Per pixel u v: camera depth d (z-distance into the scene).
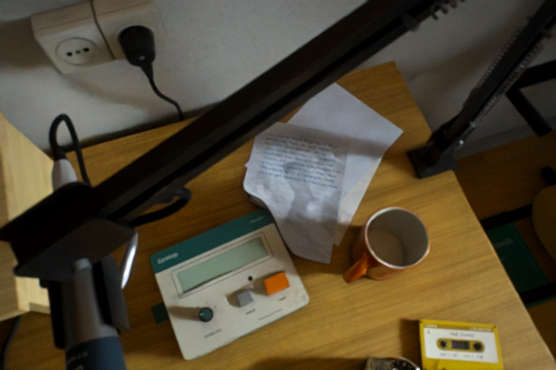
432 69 0.860
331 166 0.659
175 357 0.566
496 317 0.581
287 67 0.193
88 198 0.191
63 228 0.189
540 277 1.325
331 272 0.603
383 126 0.683
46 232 0.190
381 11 0.193
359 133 0.679
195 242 0.571
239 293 0.543
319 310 0.585
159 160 0.191
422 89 0.927
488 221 1.286
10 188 0.486
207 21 0.551
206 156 0.210
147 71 0.506
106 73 0.579
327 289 0.595
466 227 0.625
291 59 0.194
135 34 0.470
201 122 0.193
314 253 0.612
